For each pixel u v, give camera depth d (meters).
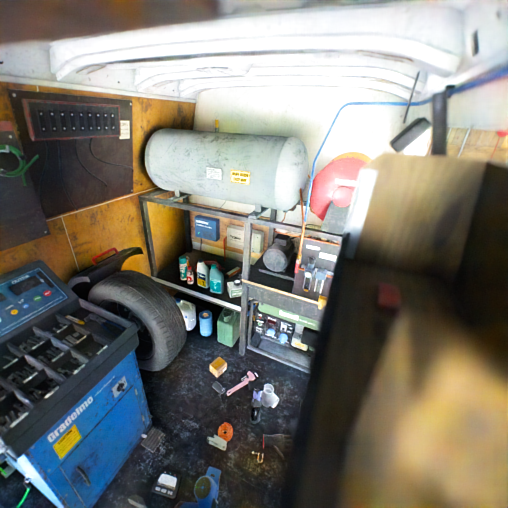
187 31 0.780
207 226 2.228
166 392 1.738
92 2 0.144
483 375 0.060
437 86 0.811
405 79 0.951
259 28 0.698
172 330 1.315
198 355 2.016
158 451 1.433
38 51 0.989
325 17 0.628
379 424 0.132
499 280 0.303
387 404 0.126
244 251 1.586
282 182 1.308
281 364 1.971
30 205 1.129
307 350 1.968
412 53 0.592
